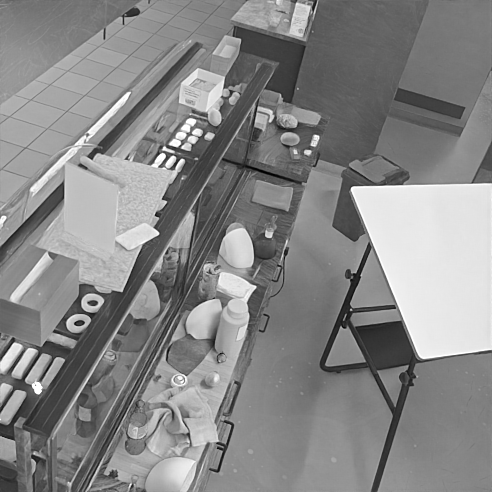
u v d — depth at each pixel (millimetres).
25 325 1357
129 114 2222
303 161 3171
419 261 2454
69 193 1586
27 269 1402
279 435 2996
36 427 1247
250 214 2840
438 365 3528
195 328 2205
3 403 1463
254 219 2817
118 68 5553
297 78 4523
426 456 3055
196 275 2474
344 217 4217
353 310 2965
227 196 2844
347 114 4543
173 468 1721
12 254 1614
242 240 2531
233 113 2363
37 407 1281
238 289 2426
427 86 5560
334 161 4788
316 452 2962
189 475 1745
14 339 1600
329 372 3347
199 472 1844
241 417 3034
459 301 2388
